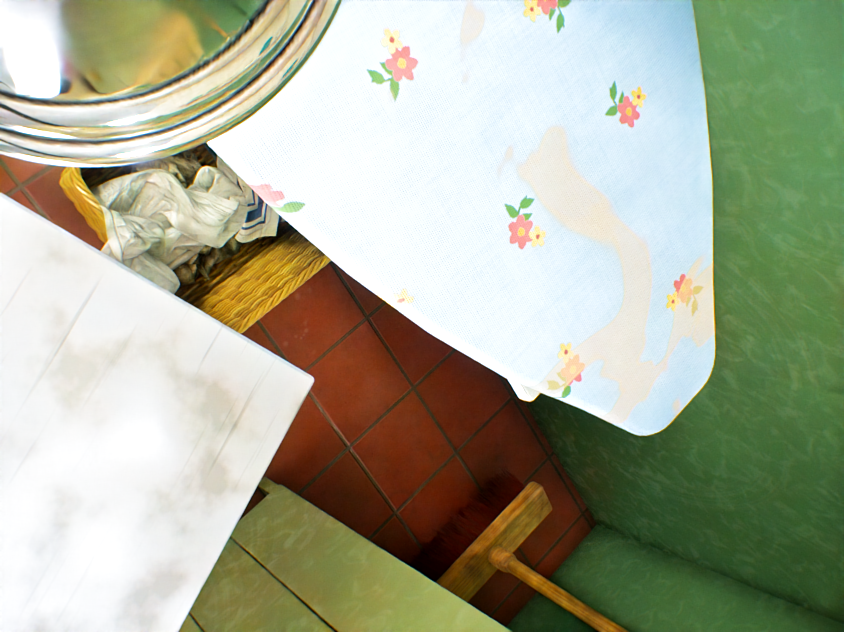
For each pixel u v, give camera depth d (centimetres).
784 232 85.9
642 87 51.2
